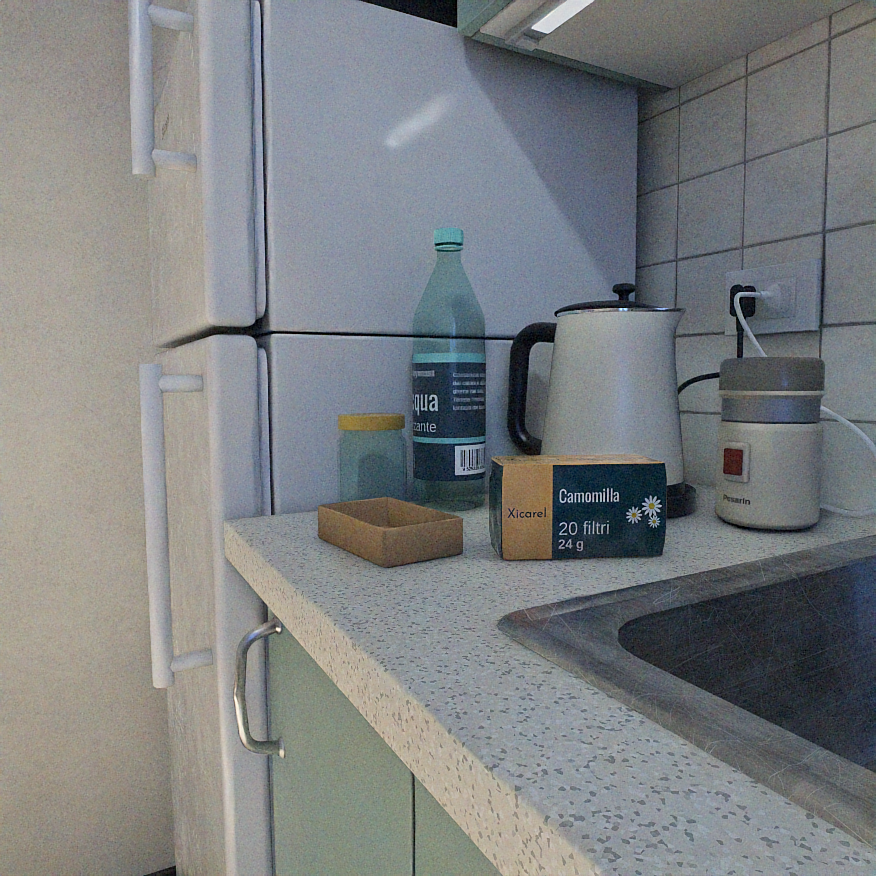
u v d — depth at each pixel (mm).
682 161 885
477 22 727
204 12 641
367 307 741
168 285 911
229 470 682
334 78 705
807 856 195
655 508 524
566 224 865
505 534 516
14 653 1140
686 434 901
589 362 677
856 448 702
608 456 564
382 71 730
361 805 475
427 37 752
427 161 764
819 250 728
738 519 619
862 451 697
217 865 769
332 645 392
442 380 695
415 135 754
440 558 527
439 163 771
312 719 570
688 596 424
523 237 834
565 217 863
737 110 809
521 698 295
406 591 446
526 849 224
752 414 606
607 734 265
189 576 851
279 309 695
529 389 855
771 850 197
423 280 772
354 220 727
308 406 717
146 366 669
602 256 897
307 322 710
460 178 786
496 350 827
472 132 789
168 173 870
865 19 672
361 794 474
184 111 737
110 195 1161
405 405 772
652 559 521
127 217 1177
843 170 700
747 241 806
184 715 969
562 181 857
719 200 838
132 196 1178
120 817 1241
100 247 1160
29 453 1131
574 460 538
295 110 687
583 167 872
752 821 211
